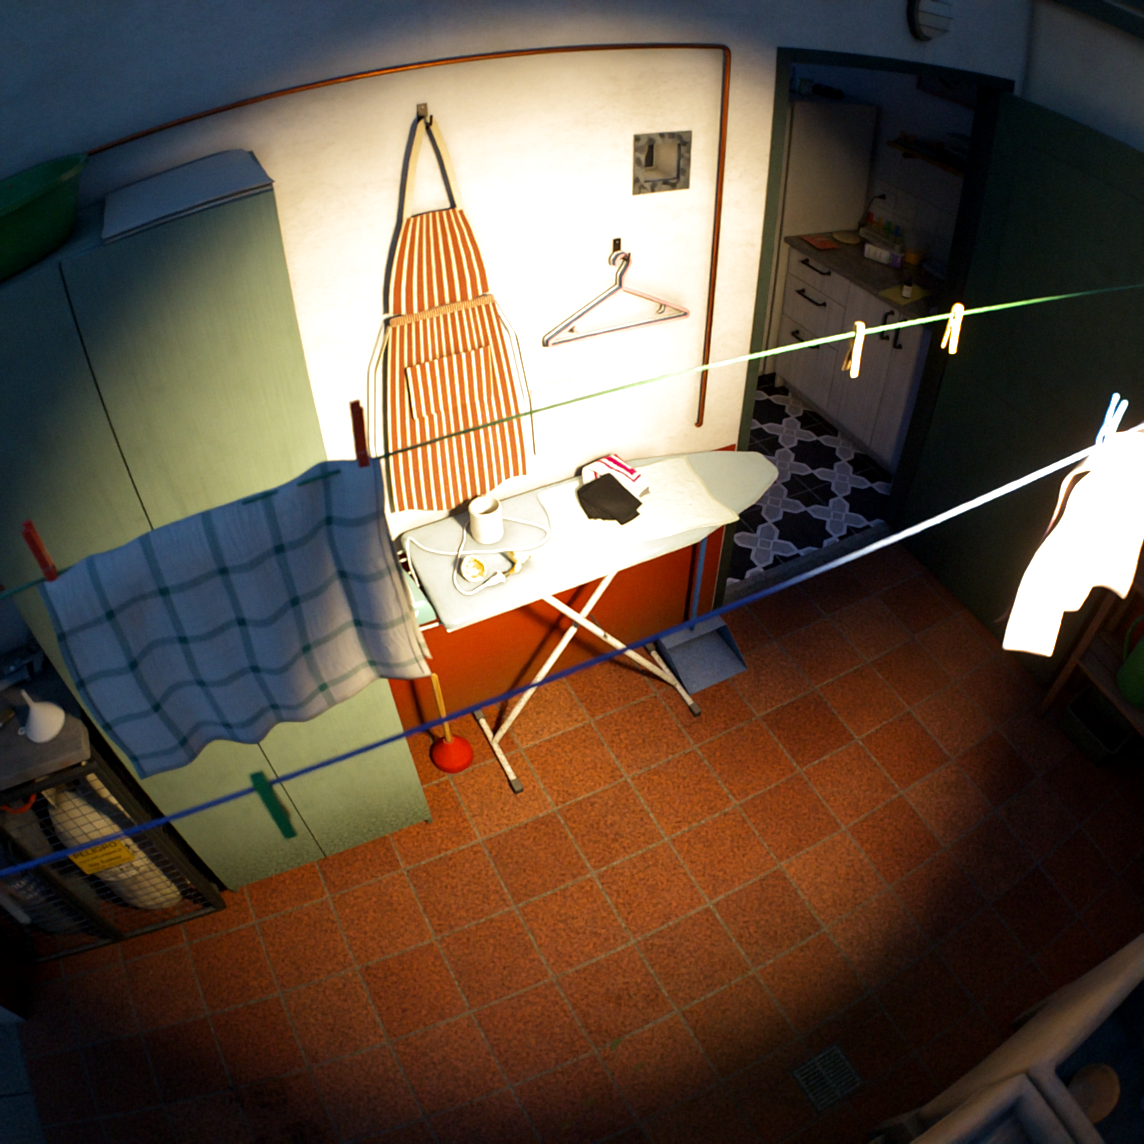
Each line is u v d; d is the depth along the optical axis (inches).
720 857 93.04
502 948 84.91
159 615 27.65
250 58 45.09
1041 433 94.98
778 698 109.81
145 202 41.60
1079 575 38.23
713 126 66.82
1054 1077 40.79
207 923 84.59
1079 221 75.32
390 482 78.42
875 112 128.61
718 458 90.78
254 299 45.48
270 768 74.97
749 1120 69.43
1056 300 84.10
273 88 47.75
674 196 70.73
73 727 60.60
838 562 24.71
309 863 91.71
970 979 78.82
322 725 74.49
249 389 49.47
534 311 73.02
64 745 59.17
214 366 47.05
